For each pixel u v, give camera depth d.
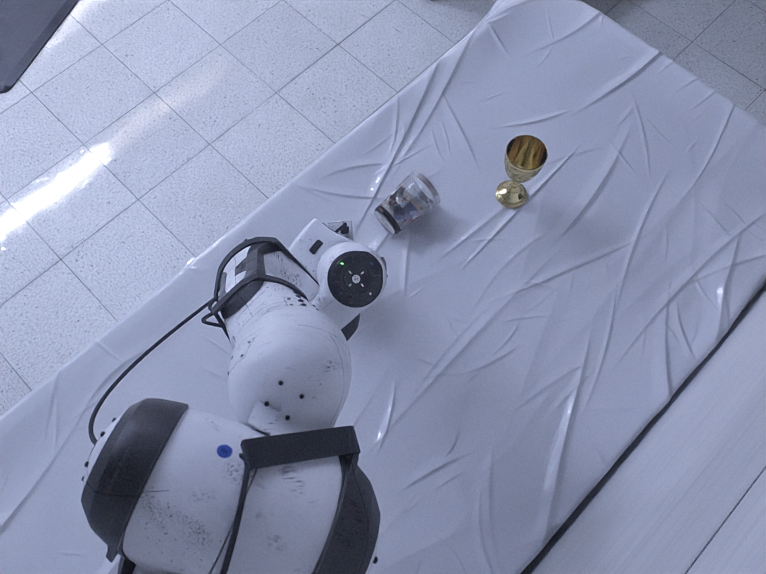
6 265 2.095
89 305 2.044
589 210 1.326
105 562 1.082
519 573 1.062
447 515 1.107
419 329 1.232
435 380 1.194
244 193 2.193
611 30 1.484
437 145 1.384
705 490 0.681
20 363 1.974
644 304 1.249
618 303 1.249
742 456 0.667
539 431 1.160
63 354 1.985
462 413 1.172
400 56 2.407
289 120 2.303
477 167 1.364
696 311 1.239
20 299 2.052
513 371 1.200
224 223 2.150
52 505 1.116
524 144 1.235
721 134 1.388
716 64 2.388
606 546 0.825
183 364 1.207
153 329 1.227
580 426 1.160
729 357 1.074
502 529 1.094
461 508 1.111
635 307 1.246
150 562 0.461
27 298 2.053
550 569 0.980
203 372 1.201
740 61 2.392
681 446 0.894
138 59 2.404
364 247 0.820
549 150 1.380
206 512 0.438
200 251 2.112
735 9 2.484
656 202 1.332
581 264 1.280
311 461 0.484
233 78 2.371
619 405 1.171
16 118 2.307
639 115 1.411
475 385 1.191
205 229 2.142
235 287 0.666
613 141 1.387
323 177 1.345
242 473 0.452
